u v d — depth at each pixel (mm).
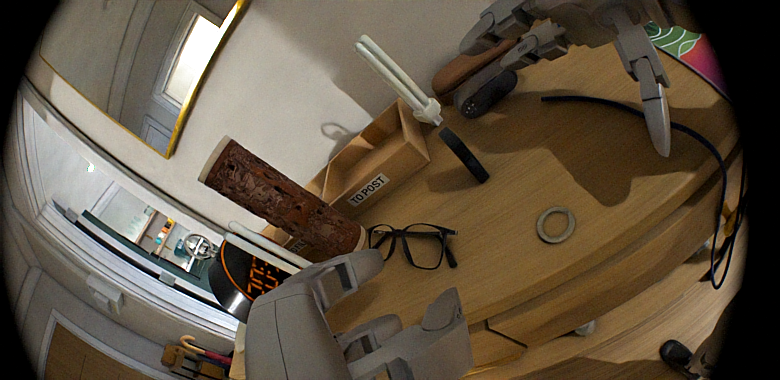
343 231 341
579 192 169
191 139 509
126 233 2796
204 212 671
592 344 502
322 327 98
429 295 233
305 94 458
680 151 106
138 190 582
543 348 603
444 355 100
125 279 1104
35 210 679
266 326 94
